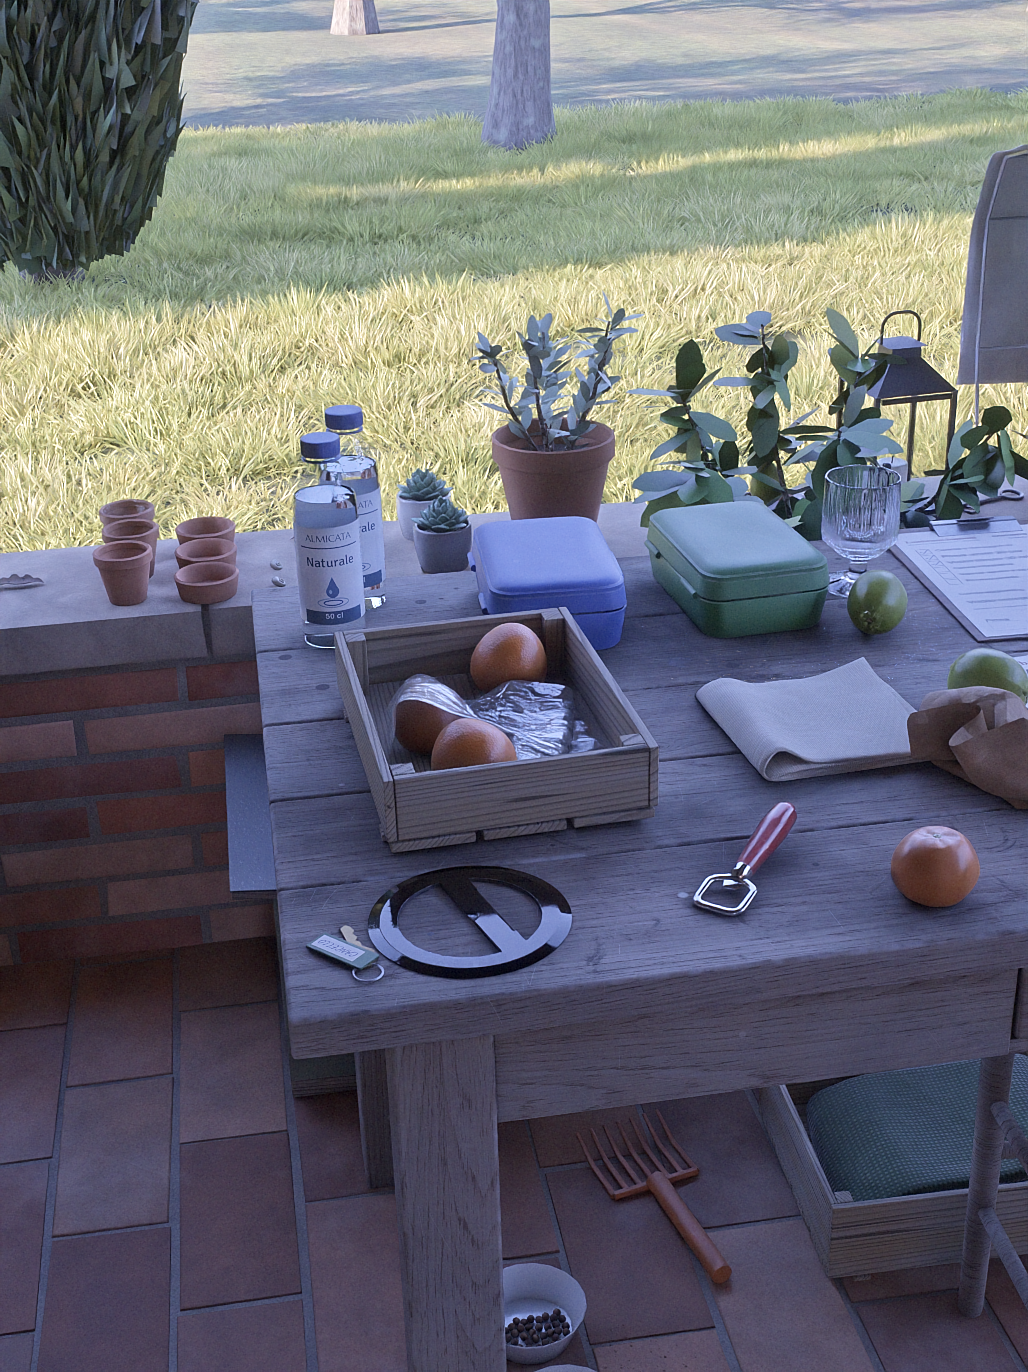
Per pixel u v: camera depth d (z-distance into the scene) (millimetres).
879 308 5767
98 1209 2078
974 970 1241
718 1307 1913
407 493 2556
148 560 2353
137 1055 2352
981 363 2751
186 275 6728
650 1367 1836
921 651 1678
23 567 2515
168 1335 1895
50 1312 1929
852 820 1383
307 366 5345
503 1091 1273
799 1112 2186
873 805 1404
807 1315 1896
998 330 2730
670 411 2247
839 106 11059
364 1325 1899
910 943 1224
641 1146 2157
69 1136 2202
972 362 2748
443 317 5826
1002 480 2083
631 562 1917
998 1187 1915
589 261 6682
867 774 1453
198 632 2367
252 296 6327
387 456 4542
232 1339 1886
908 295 5864
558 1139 2173
